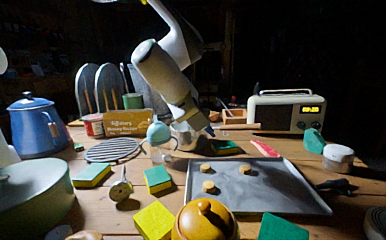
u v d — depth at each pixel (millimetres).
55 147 713
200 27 6070
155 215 383
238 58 6160
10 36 2486
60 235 373
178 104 469
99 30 4424
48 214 397
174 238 298
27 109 657
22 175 436
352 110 2410
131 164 611
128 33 6087
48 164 475
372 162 1902
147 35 5351
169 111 1235
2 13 2348
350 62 2296
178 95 462
